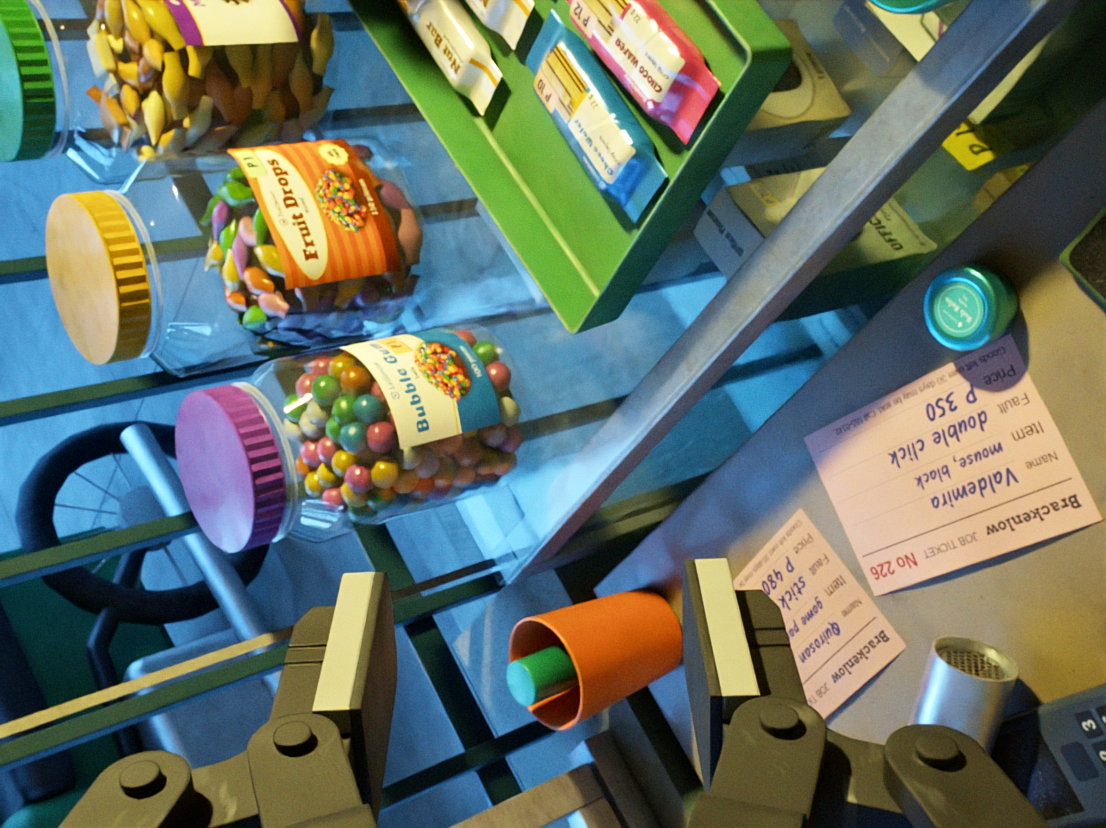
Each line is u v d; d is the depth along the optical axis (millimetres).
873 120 554
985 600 628
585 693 742
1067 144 552
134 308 712
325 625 214
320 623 215
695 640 206
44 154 778
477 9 697
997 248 585
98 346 737
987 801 167
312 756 180
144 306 715
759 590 216
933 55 528
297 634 212
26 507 3312
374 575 219
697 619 203
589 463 742
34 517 3296
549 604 876
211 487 703
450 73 725
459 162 717
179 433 720
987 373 599
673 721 819
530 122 707
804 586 709
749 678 191
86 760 3264
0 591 3458
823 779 178
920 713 612
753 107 582
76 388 884
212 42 779
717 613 205
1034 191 567
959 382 611
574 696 794
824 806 176
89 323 740
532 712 782
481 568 841
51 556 817
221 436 681
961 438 616
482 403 737
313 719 186
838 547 688
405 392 713
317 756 180
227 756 2995
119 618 3243
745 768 173
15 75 738
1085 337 563
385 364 720
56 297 769
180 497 3286
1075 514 583
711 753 192
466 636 962
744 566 743
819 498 691
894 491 650
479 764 860
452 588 920
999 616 624
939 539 636
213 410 681
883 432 648
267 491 673
